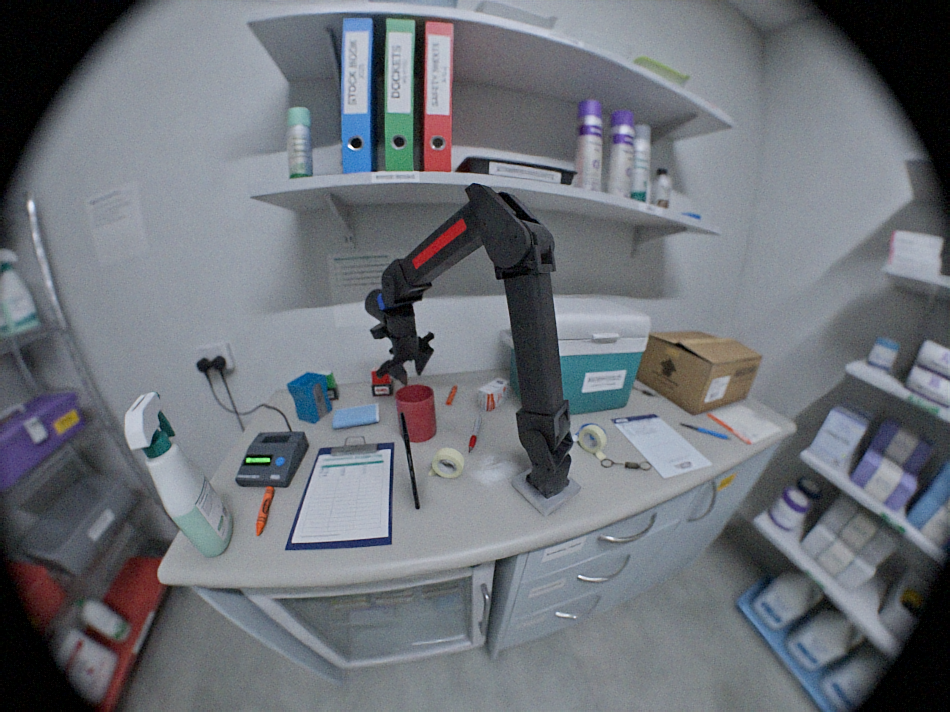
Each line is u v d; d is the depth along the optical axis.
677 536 0.627
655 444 0.548
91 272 0.430
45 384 0.461
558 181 0.510
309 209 0.570
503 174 0.481
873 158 0.371
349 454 0.512
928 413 0.347
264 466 0.430
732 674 0.562
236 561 0.290
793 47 0.430
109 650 0.381
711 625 0.750
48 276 0.344
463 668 0.736
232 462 0.466
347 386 0.786
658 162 0.724
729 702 0.484
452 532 0.377
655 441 0.557
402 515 0.401
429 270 0.414
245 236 0.561
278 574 0.290
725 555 1.018
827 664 0.433
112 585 0.553
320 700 0.582
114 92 0.265
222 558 0.288
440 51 0.335
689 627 0.768
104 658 0.331
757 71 0.591
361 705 0.593
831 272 0.636
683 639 0.733
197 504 0.266
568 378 0.607
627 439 0.571
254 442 0.468
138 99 0.305
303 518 0.372
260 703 0.520
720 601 0.828
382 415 0.654
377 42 0.351
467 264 0.748
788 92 0.544
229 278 0.590
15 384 0.355
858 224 0.496
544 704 0.617
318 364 0.760
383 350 0.794
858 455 0.538
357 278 0.689
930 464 0.329
